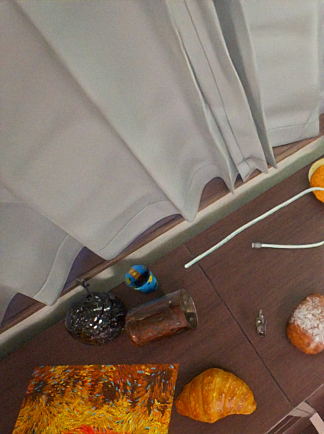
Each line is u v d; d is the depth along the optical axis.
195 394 0.630
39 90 0.508
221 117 0.705
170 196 0.719
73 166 0.597
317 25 0.751
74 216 0.642
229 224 0.843
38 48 0.470
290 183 0.893
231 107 0.687
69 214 0.633
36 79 0.498
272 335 0.722
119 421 0.655
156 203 0.783
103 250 0.738
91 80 0.485
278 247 0.807
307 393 0.672
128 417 0.659
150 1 0.489
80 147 0.593
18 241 0.629
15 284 0.642
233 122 0.714
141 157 0.617
